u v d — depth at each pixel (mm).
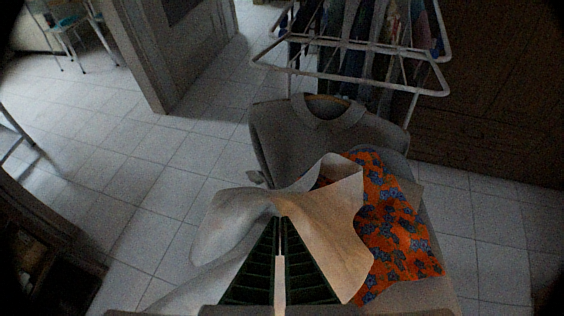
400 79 1650
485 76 1019
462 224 1312
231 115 1905
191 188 1523
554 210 1310
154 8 1577
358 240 342
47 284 1155
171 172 1601
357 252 311
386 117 1832
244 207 187
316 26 1084
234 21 2593
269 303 98
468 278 1139
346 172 459
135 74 1675
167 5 1702
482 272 1150
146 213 1427
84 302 1112
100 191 1526
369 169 454
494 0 797
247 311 90
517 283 1094
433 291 350
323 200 374
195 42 2100
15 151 1775
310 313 90
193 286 199
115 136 1820
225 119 1880
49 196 1509
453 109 1183
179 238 1331
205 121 1875
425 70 768
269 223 178
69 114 2011
